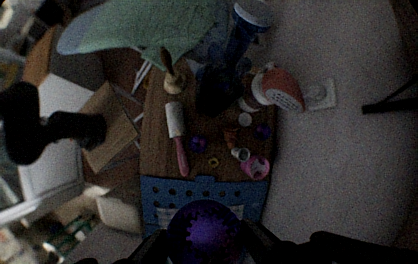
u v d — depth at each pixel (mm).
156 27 295
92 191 1040
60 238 672
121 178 1104
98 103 401
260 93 235
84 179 1023
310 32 181
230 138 309
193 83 335
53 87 390
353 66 99
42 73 262
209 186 345
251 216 370
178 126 286
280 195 316
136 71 1056
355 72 99
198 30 317
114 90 431
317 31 158
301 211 217
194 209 61
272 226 307
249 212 368
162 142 330
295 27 230
